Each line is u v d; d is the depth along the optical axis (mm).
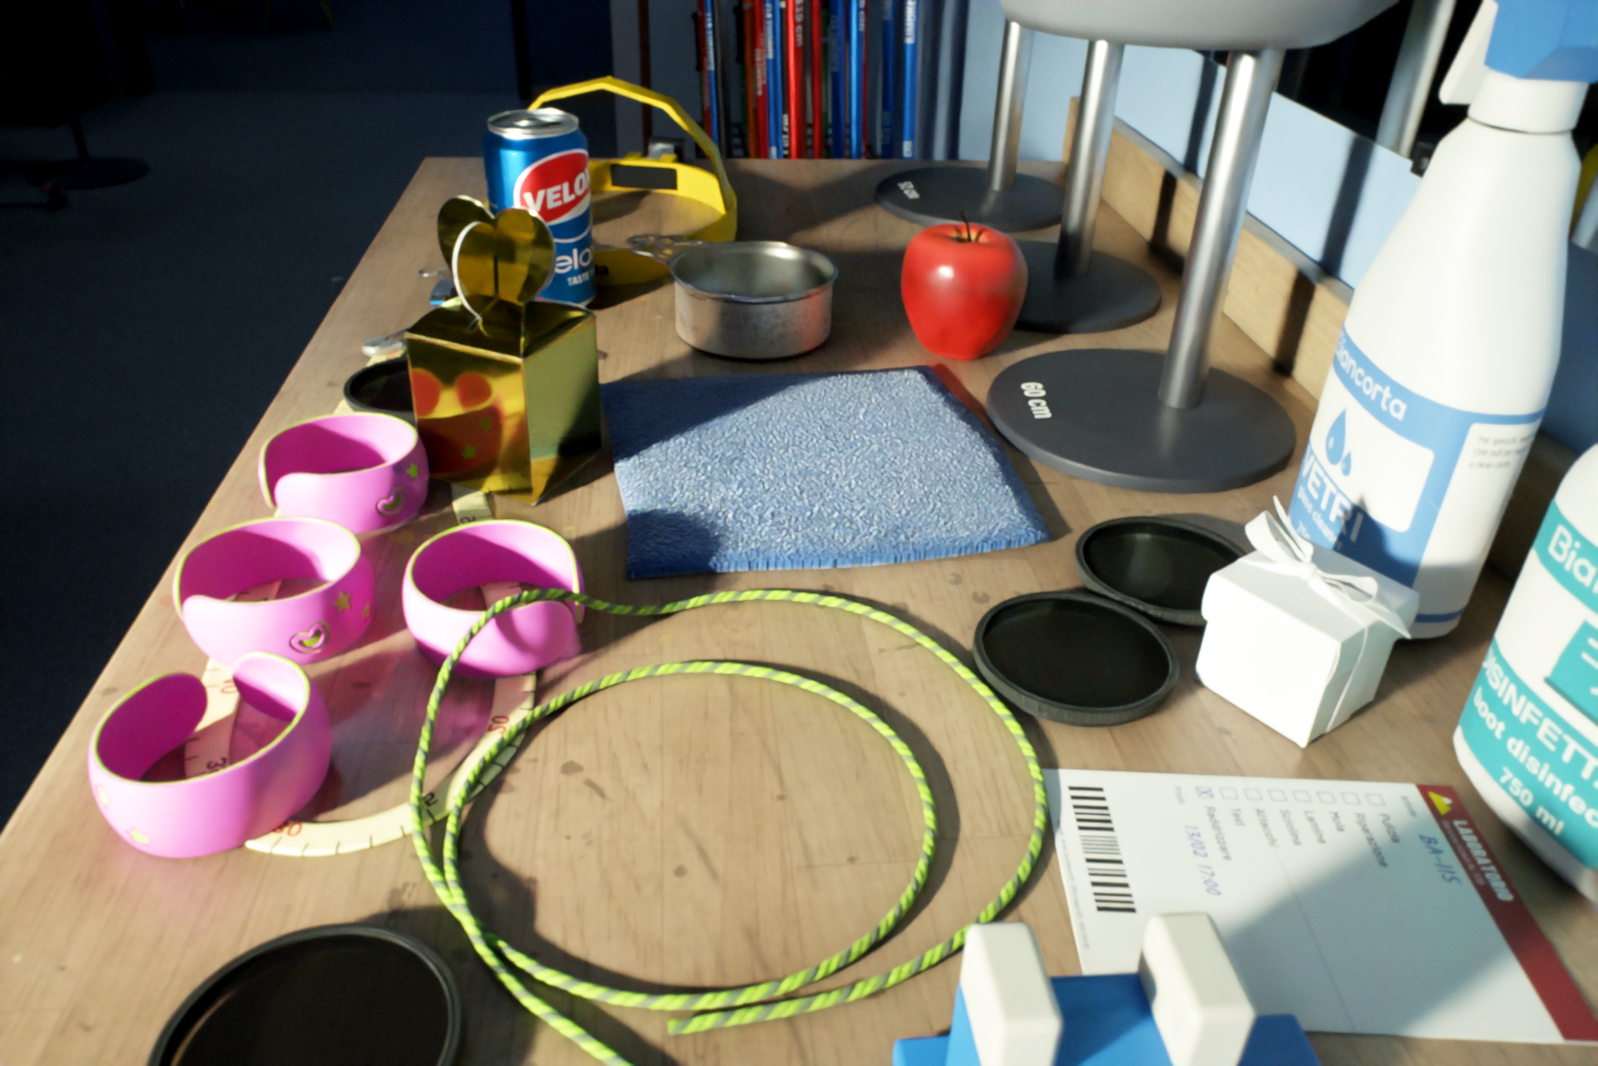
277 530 507
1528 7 414
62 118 4690
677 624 502
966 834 406
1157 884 388
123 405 2648
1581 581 372
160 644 481
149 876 380
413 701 456
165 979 348
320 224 3744
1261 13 498
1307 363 718
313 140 4593
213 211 3823
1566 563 378
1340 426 508
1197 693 473
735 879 386
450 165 1084
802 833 404
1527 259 438
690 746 439
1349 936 373
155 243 3551
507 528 508
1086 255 836
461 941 362
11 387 2708
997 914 374
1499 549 554
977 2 1541
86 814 402
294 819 403
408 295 810
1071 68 1189
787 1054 333
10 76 4648
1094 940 369
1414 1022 347
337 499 538
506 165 721
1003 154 1005
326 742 411
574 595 473
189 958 354
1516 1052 341
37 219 3706
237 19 6757
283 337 2990
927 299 709
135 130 4642
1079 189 811
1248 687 459
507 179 726
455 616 450
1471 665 494
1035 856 394
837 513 573
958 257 695
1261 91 575
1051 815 413
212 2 6768
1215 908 381
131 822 375
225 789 376
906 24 1464
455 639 453
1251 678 457
